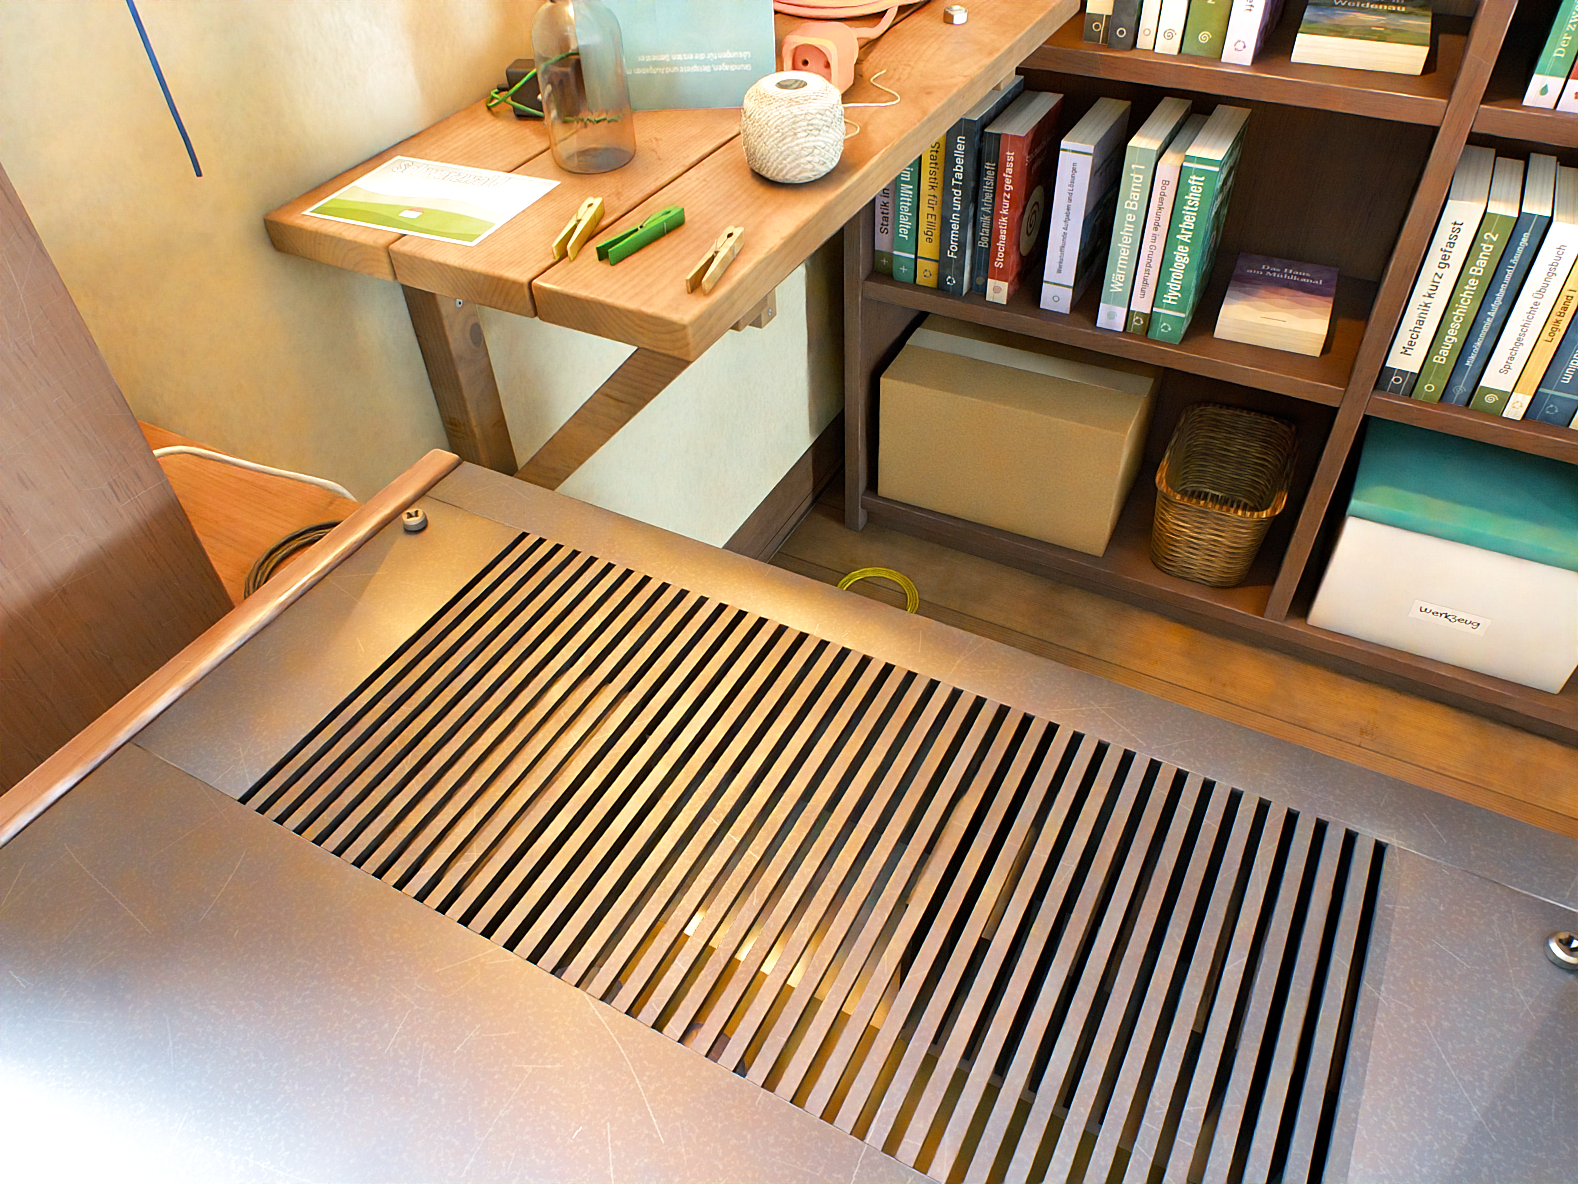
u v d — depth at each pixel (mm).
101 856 307
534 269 687
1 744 401
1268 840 297
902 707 336
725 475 1527
